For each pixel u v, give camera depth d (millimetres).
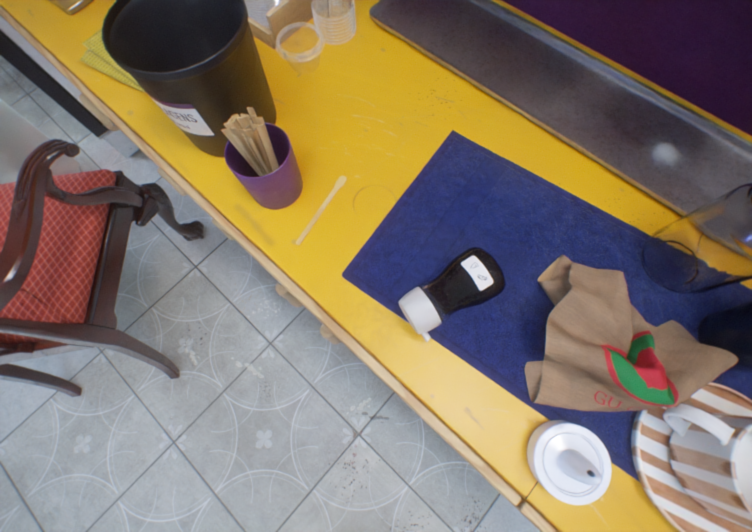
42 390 1235
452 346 356
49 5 549
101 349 1276
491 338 357
